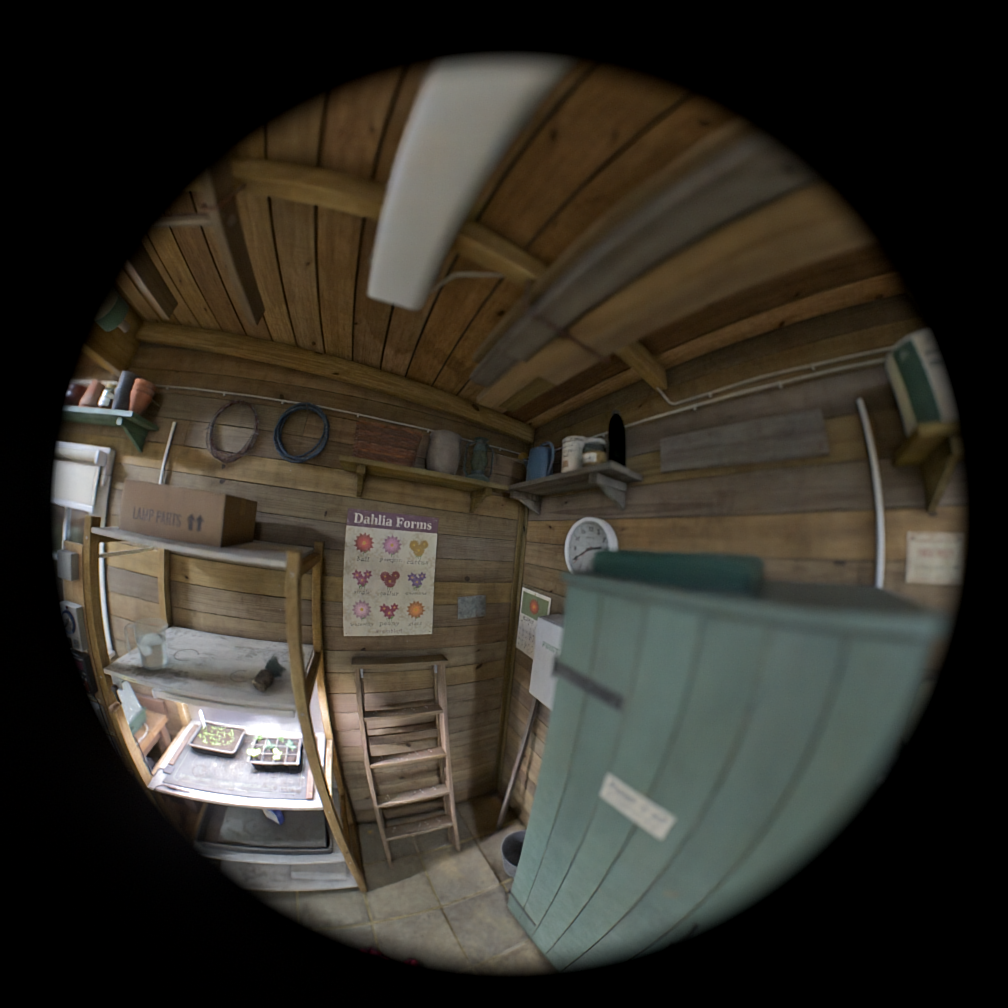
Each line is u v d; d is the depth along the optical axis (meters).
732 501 0.588
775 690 0.199
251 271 0.326
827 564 0.346
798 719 0.157
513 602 1.438
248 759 0.458
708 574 0.365
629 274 0.341
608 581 0.481
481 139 0.143
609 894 0.215
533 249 0.463
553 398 1.168
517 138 0.195
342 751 0.873
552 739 0.530
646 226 0.237
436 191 0.224
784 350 0.426
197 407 0.621
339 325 0.744
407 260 0.361
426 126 0.115
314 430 0.942
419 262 0.369
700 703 0.284
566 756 0.478
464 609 1.290
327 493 0.977
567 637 0.562
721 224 0.183
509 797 1.019
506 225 0.402
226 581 0.708
